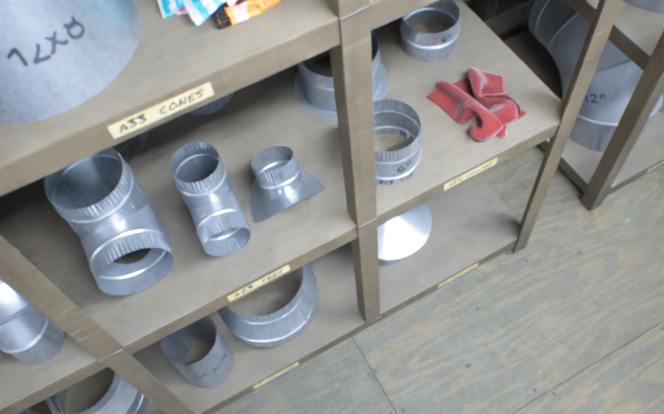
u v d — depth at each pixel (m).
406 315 2.047
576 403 1.868
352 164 1.215
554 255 2.119
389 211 1.452
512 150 1.528
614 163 1.946
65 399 1.883
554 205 2.218
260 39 0.897
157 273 1.311
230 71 0.886
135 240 1.195
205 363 1.711
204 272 1.396
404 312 2.053
